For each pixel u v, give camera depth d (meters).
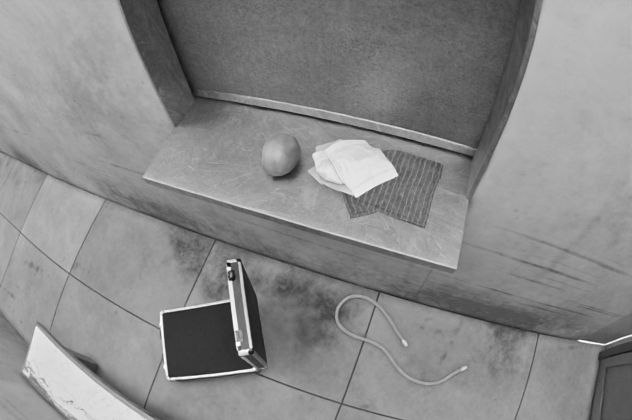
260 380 1.620
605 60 0.389
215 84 1.080
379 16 0.698
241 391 1.597
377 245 0.872
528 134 0.648
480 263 1.187
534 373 1.489
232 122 1.092
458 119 0.874
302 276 1.853
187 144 1.067
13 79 1.147
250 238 1.766
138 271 1.923
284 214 0.928
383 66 0.820
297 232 1.499
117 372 1.644
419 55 0.753
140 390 1.599
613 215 0.687
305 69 0.915
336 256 1.579
